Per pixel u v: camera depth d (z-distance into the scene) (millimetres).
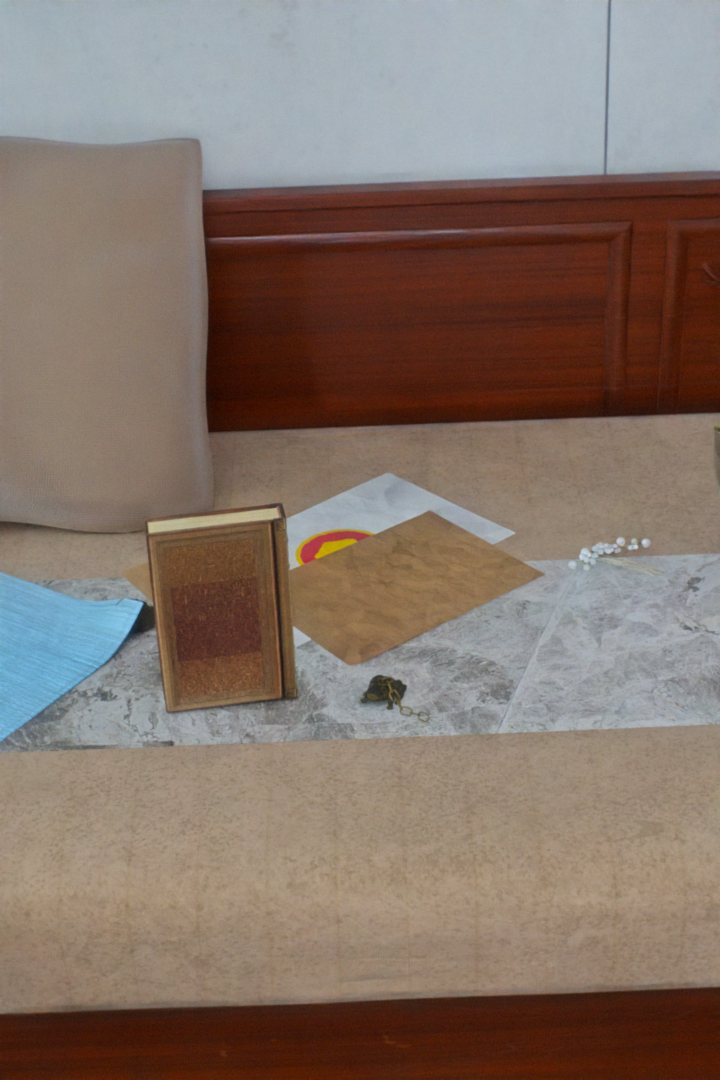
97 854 1266
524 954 1263
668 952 1265
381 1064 1351
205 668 1404
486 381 1921
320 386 1920
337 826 1283
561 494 1737
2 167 1715
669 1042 1346
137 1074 1351
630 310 1881
